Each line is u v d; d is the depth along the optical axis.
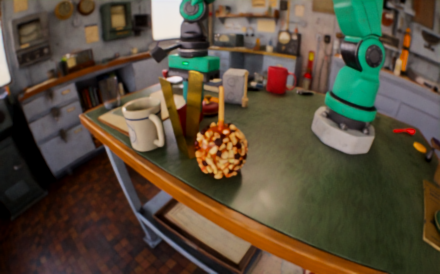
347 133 0.341
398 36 1.412
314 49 2.310
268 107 0.562
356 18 0.237
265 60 2.402
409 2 1.092
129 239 0.994
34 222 0.912
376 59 0.268
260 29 2.618
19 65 0.876
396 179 0.275
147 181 1.453
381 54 0.259
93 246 0.900
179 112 0.366
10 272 0.495
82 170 1.508
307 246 0.193
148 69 1.880
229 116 0.499
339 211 0.232
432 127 1.015
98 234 0.983
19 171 0.921
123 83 1.944
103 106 0.589
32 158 1.314
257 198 0.264
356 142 0.336
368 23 0.233
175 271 0.854
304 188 0.278
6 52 0.765
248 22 2.613
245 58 3.034
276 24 2.419
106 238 0.970
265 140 0.399
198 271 0.865
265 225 0.227
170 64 0.373
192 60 0.338
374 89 0.297
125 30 1.722
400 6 1.161
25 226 0.850
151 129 0.340
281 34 2.225
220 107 0.257
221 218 0.246
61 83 1.136
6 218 0.827
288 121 0.482
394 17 1.298
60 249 0.810
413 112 1.120
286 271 0.614
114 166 0.657
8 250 0.616
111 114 0.511
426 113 1.031
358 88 0.307
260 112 0.527
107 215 1.126
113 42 1.780
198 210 0.275
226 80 0.542
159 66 1.994
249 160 0.340
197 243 0.731
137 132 0.333
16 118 1.068
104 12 1.438
